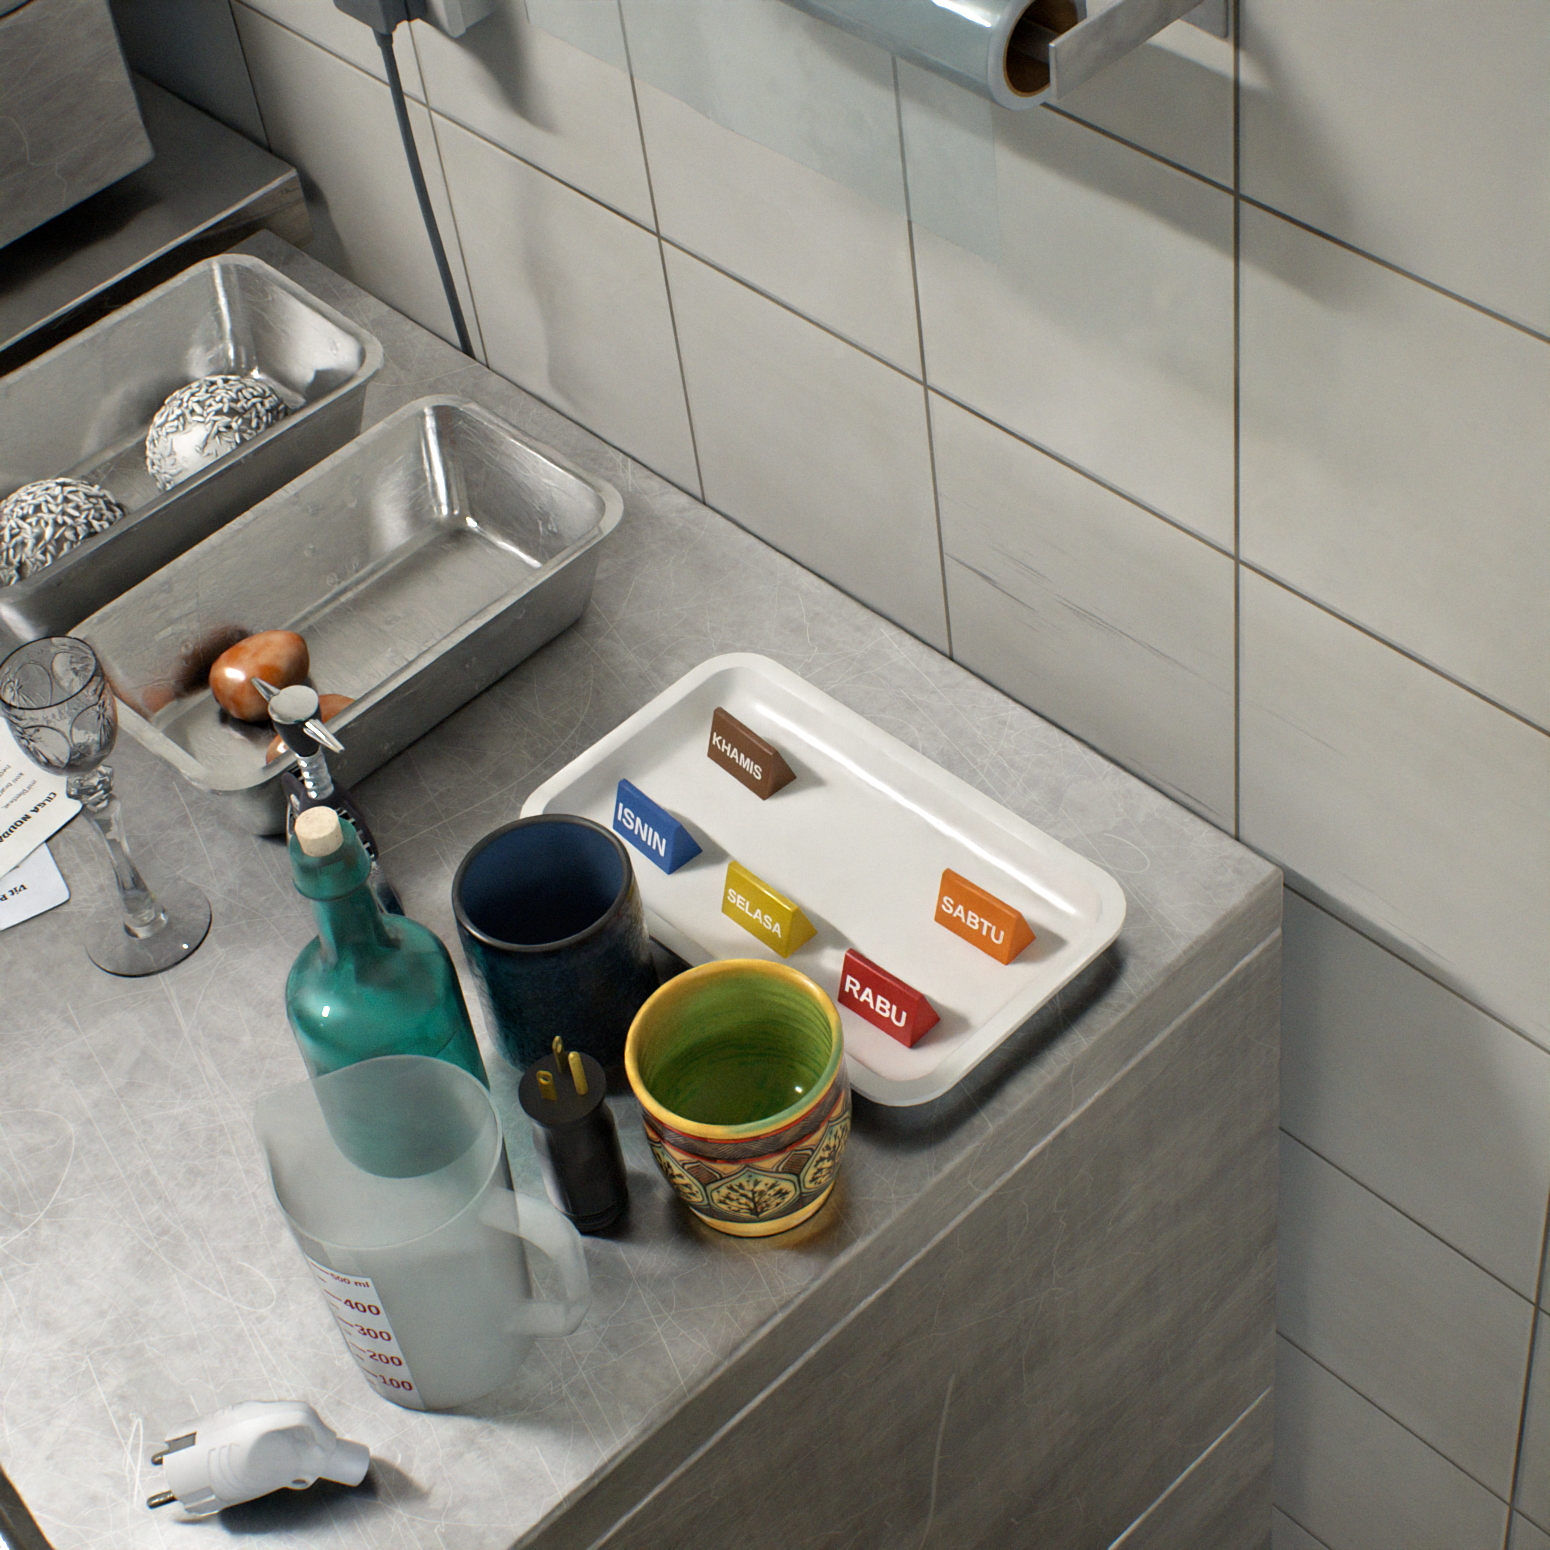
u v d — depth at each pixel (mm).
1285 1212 1648
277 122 1833
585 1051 1269
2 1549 1162
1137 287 1274
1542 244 1079
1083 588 1442
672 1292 1210
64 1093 1322
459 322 1690
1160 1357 1500
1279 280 1201
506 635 1451
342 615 1525
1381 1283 1611
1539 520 1165
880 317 1441
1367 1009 1464
